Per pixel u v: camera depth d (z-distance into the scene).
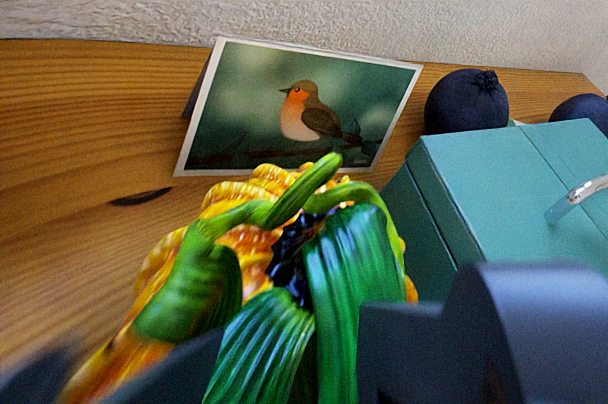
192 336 0.107
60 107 0.231
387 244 0.145
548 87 0.638
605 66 0.848
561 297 0.050
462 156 0.240
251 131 0.238
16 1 0.246
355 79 0.259
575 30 0.651
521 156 0.274
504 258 0.191
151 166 0.225
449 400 0.056
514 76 0.604
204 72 0.227
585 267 0.056
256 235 0.145
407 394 0.068
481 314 0.050
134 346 0.131
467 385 0.052
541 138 0.309
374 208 0.153
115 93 0.250
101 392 0.130
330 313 0.113
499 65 0.608
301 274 0.133
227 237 0.145
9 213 0.196
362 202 0.154
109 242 0.195
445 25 0.470
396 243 0.161
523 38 0.585
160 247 0.153
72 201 0.202
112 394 0.069
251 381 0.102
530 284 0.051
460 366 0.054
